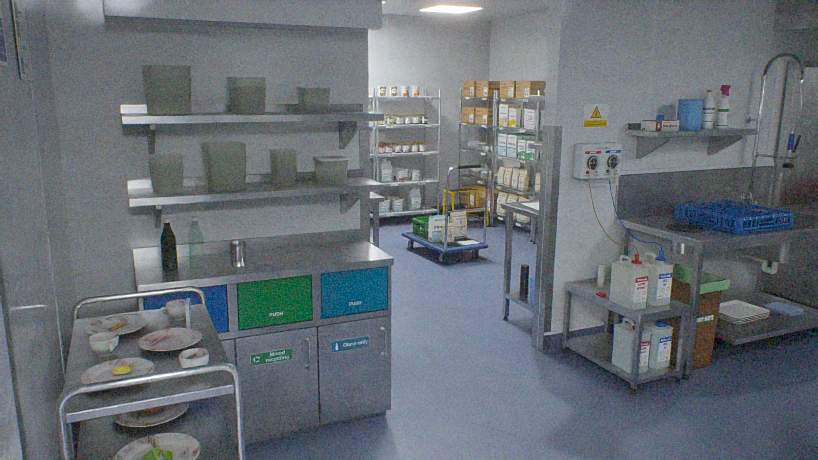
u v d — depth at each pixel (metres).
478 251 6.624
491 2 6.858
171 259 3.136
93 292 3.077
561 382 3.885
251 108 3.190
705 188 4.620
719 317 4.378
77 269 3.028
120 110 2.950
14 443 1.319
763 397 3.719
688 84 4.381
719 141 4.478
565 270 4.259
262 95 3.221
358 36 3.364
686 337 3.889
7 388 1.293
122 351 2.201
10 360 1.295
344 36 3.334
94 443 2.224
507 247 4.776
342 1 2.994
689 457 3.106
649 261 3.881
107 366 2.051
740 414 3.522
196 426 2.341
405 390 3.764
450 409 3.547
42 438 1.641
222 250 3.271
